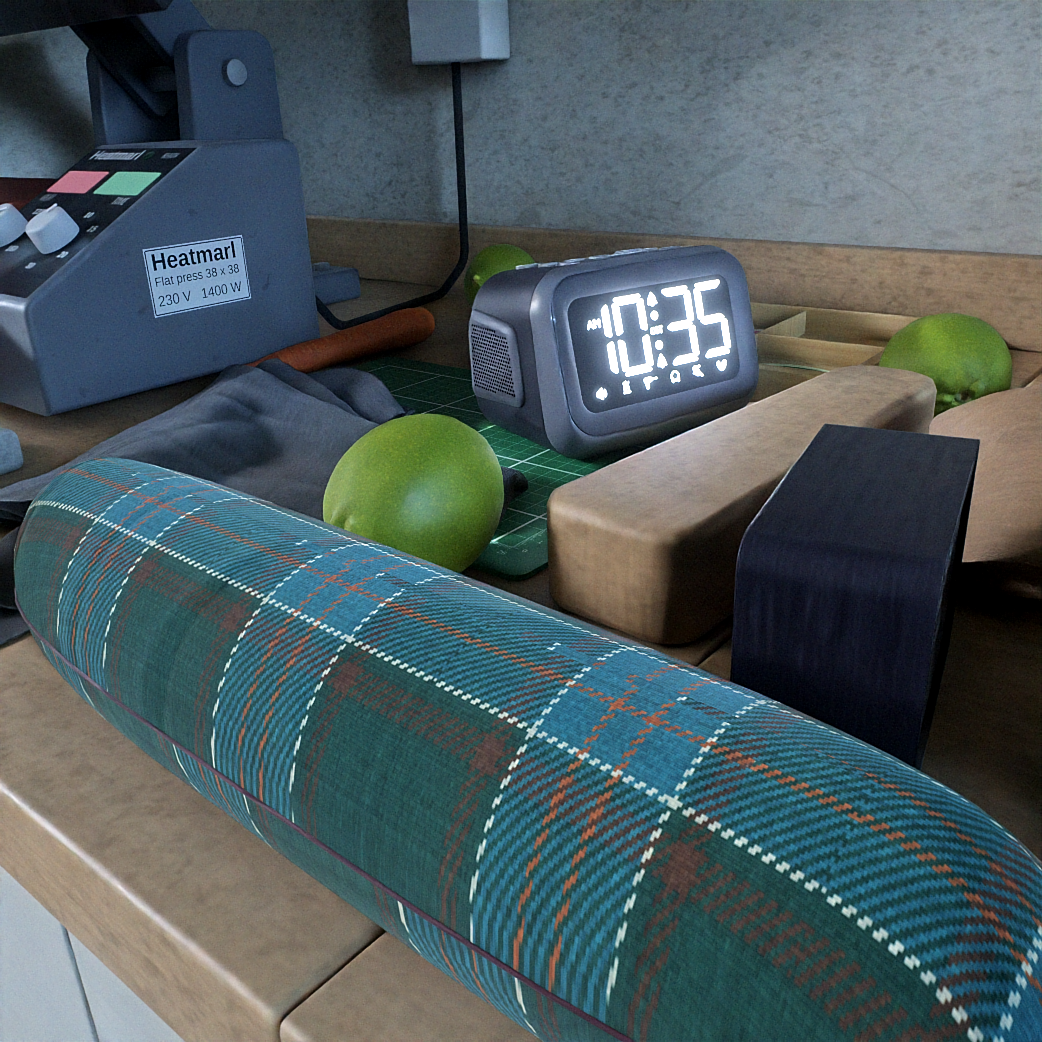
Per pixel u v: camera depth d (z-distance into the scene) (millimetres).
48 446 544
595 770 156
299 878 230
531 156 873
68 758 277
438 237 948
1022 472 323
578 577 331
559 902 152
